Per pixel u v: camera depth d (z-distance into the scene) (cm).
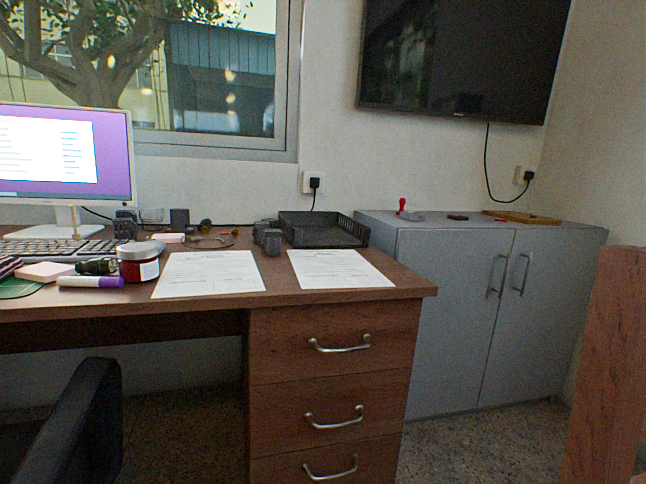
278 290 63.7
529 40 128.0
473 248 107.1
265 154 126.6
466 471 108.3
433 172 141.2
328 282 69.1
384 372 75.8
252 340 65.1
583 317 134.8
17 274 62.3
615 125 122.6
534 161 152.8
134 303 55.4
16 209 107.1
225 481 100.7
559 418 134.2
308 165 127.0
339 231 121.4
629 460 28.0
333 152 128.0
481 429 126.3
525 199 157.5
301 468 77.5
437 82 123.4
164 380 136.4
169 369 135.6
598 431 27.9
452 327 114.1
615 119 122.5
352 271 77.1
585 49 132.6
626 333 25.8
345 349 65.9
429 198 144.2
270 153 127.0
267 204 127.1
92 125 90.5
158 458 107.2
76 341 114.5
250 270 74.1
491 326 118.7
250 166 121.7
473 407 128.1
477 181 148.0
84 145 91.1
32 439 63.6
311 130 123.6
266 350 66.5
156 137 116.7
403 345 75.1
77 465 59.7
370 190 136.2
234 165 120.2
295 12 116.0
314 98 120.8
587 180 132.5
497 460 113.1
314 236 110.9
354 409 76.6
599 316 27.8
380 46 114.7
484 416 133.1
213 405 131.4
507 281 114.7
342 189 133.1
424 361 115.2
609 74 124.3
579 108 135.2
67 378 126.1
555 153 145.5
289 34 117.5
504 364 125.8
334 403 74.6
